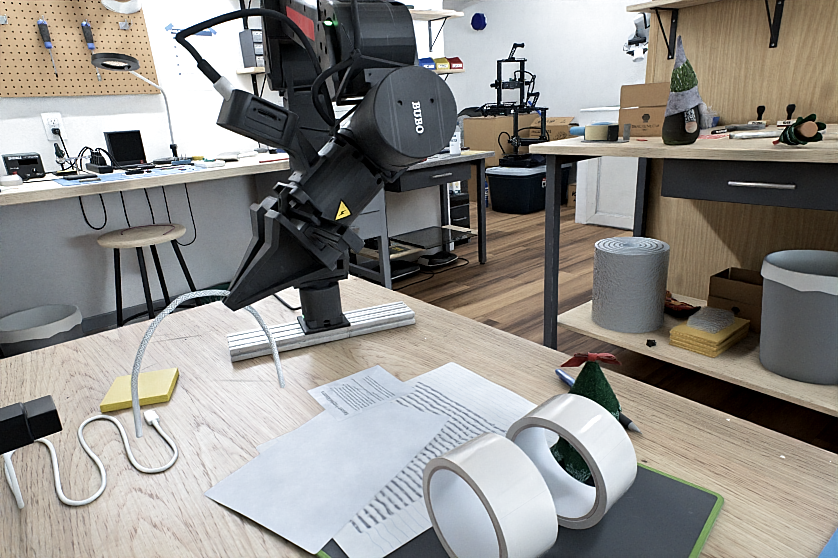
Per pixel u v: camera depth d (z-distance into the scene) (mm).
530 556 373
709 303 2105
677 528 440
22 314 2286
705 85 2166
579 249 3866
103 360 819
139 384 716
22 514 513
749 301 1989
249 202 3004
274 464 548
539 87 5602
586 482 495
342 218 424
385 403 642
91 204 2539
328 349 804
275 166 2367
